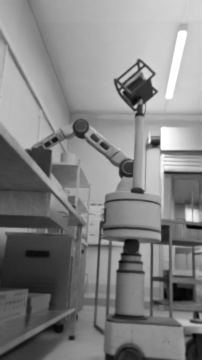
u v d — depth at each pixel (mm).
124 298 1886
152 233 1917
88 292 5489
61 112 5633
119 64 4844
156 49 4498
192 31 4156
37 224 1952
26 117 3860
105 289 5481
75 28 4203
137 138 2032
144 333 1750
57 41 4450
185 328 1770
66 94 5714
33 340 2465
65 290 2827
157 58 4676
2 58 3157
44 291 2833
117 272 1960
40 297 2273
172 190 6984
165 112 6146
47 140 2175
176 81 5185
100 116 6294
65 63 4891
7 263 2921
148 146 6014
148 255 5575
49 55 4735
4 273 2901
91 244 5615
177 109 6020
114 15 3966
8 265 2916
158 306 5362
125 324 1763
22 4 3669
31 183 1522
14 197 1663
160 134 6104
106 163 6046
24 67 3638
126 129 6188
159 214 2002
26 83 3835
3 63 3182
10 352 2076
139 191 1934
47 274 2871
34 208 1641
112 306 5407
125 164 2097
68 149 6168
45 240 2947
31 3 3867
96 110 6199
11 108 3399
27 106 3888
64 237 2942
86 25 4143
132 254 1958
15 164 1263
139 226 1893
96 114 6308
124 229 1893
